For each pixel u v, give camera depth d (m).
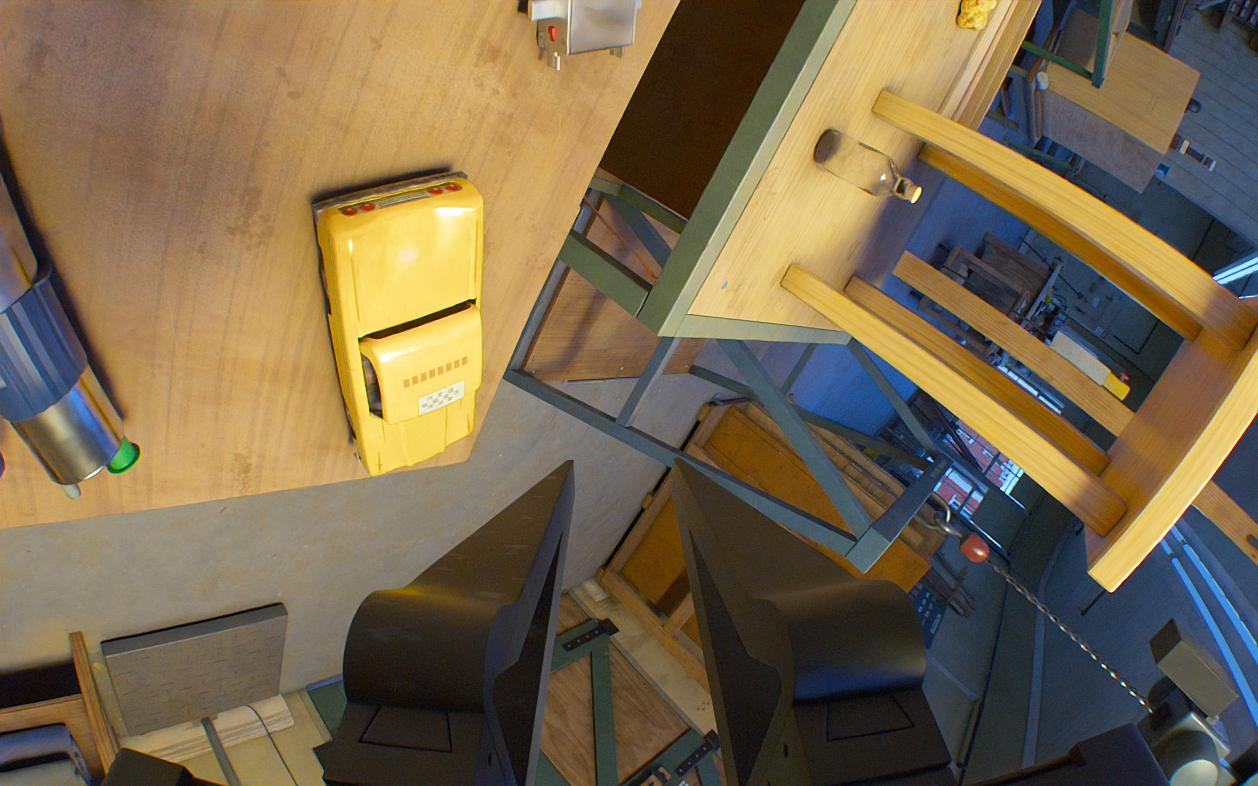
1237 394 0.305
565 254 0.586
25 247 0.166
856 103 0.499
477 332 0.343
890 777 0.058
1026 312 5.020
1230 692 0.733
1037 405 0.610
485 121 0.330
